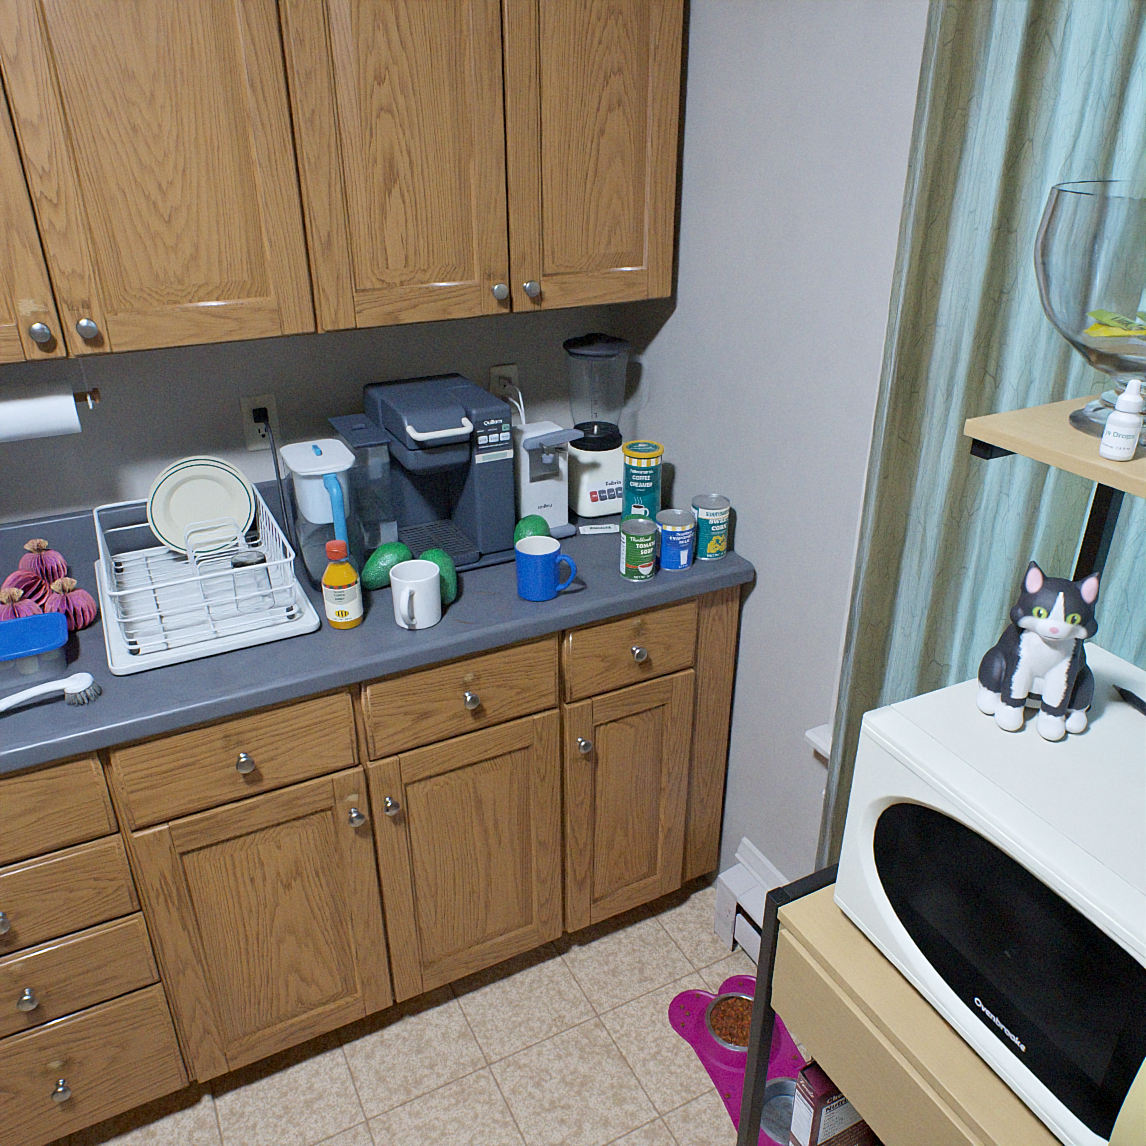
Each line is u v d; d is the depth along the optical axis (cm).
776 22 152.4
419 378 190.8
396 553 173.7
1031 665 85.1
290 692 148.8
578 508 204.3
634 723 189.4
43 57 128.4
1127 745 84.6
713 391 189.0
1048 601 81.8
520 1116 179.5
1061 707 84.7
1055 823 75.4
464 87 155.8
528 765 181.4
